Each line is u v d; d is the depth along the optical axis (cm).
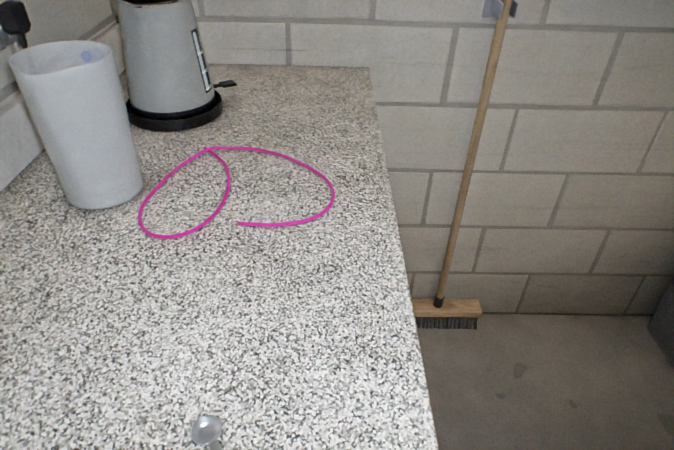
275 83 105.9
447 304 162.9
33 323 49.9
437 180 137.1
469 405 142.6
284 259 58.9
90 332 49.1
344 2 107.8
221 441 40.2
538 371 152.8
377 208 68.1
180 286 54.7
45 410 42.1
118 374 45.2
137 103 85.0
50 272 56.1
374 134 86.8
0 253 58.6
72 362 46.2
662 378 151.8
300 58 115.5
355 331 50.0
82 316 50.8
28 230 62.3
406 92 120.9
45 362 46.1
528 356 157.5
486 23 110.9
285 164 77.5
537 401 144.2
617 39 113.2
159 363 46.3
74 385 44.2
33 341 48.1
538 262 157.1
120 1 76.4
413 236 150.1
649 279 161.9
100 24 103.0
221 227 63.7
